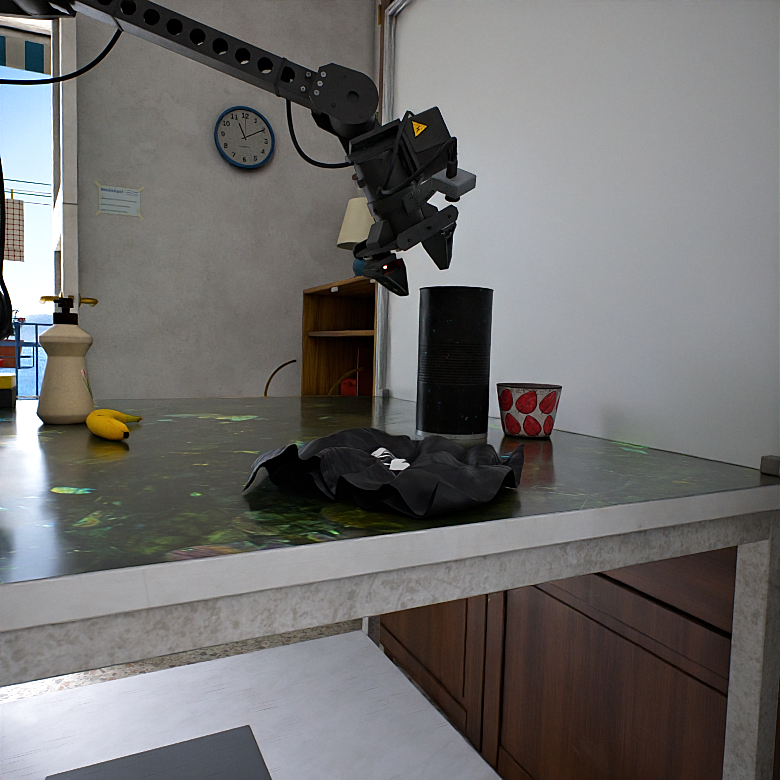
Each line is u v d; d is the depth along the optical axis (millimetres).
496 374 1057
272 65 729
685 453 723
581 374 874
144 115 2351
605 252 833
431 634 1412
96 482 505
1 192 731
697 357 708
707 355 696
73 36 1704
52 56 2142
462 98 1148
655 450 751
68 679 1631
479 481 466
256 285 2582
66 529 380
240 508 438
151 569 325
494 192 1059
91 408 859
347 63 2686
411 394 1335
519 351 1000
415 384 1319
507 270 1028
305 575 365
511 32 1015
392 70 1399
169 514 419
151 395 2433
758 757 607
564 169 904
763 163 638
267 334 2617
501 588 446
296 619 375
